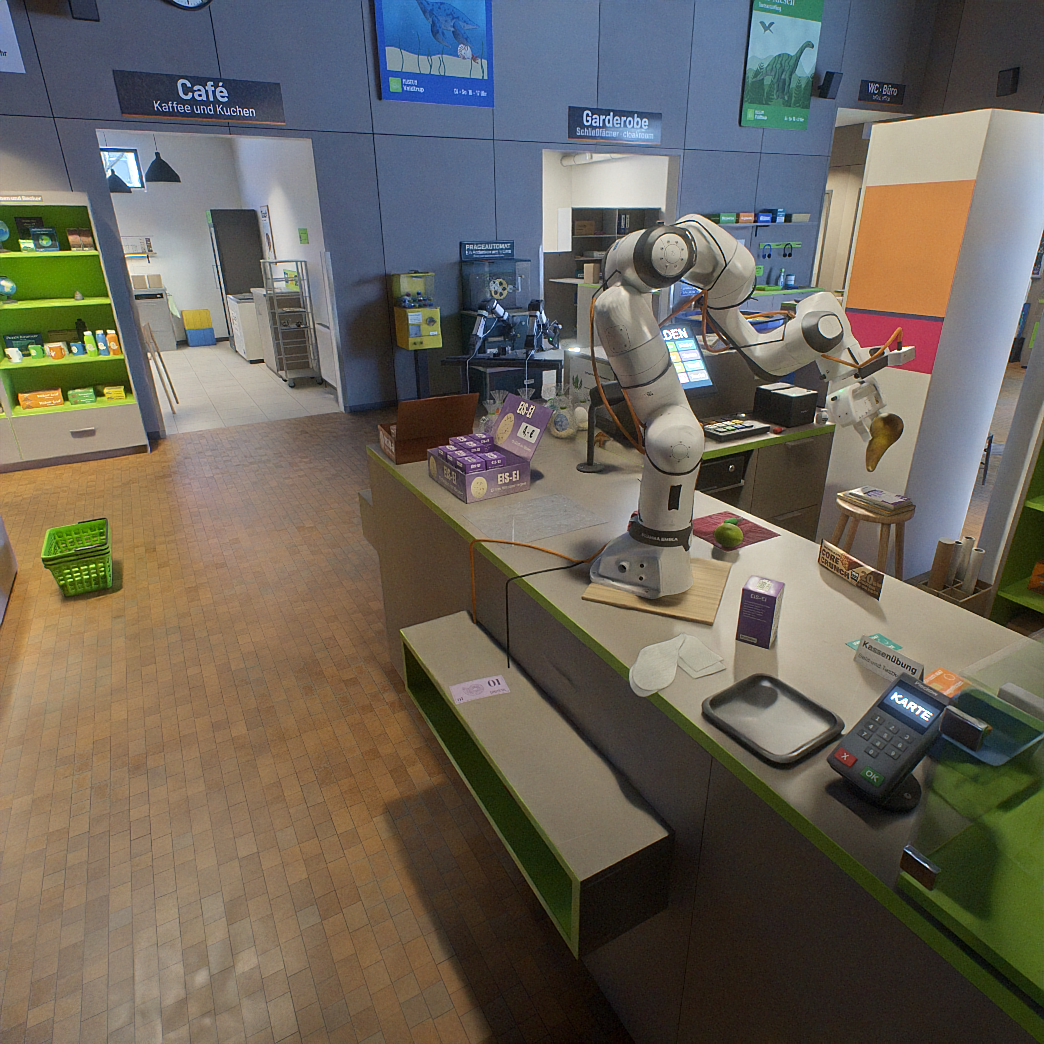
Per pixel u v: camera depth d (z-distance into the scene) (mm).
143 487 4848
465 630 1770
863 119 9492
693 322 6020
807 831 896
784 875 953
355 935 1754
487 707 1485
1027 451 2918
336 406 6987
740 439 2463
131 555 3831
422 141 6212
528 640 1556
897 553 2860
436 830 2055
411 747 2385
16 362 5051
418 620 2328
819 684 1152
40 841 2039
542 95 6604
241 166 9971
